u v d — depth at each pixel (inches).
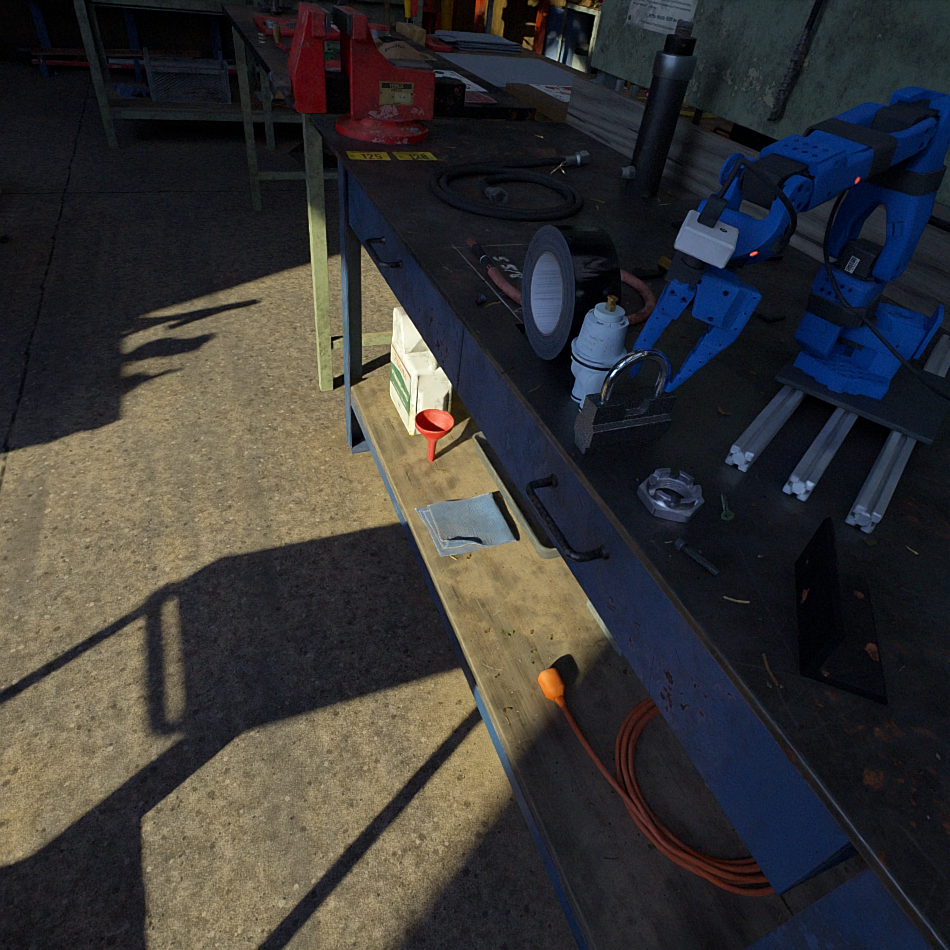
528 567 50.77
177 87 162.76
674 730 22.14
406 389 59.94
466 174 44.32
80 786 42.99
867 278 22.32
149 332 87.91
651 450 21.94
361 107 48.05
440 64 82.20
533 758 38.94
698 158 46.11
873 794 13.40
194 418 74.51
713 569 17.63
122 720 46.68
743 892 34.15
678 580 17.46
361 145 47.51
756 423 22.47
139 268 102.36
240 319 93.29
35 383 76.41
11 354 80.46
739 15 41.82
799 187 16.84
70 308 90.58
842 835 16.00
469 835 43.22
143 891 38.86
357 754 46.60
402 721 48.89
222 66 160.55
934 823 13.07
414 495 55.78
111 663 50.01
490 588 48.73
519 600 48.14
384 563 60.73
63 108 168.48
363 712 49.11
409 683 51.40
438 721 49.20
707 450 22.29
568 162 48.60
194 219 120.23
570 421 22.76
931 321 23.44
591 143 55.81
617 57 53.79
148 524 61.34
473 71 91.54
